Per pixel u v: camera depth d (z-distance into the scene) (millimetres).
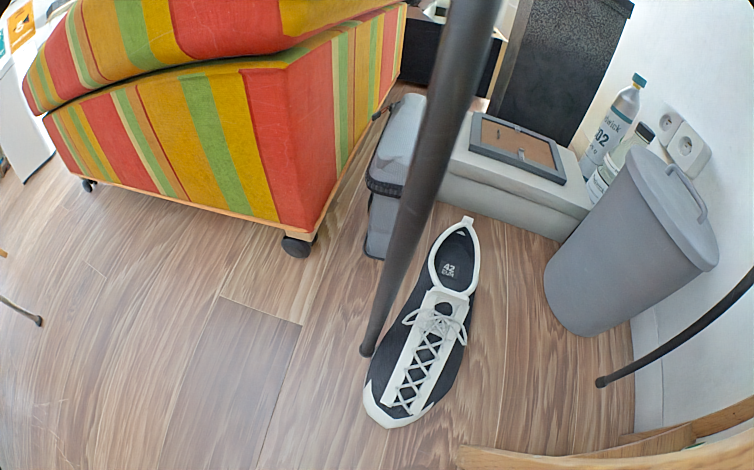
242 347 324
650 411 231
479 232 467
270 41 133
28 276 283
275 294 374
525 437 272
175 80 169
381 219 343
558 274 368
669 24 190
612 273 257
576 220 413
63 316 274
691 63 176
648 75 328
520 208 446
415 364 262
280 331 344
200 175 275
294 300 372
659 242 184
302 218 297
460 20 62
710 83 143
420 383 255
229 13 111
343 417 287
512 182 407
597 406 286
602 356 336
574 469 91
